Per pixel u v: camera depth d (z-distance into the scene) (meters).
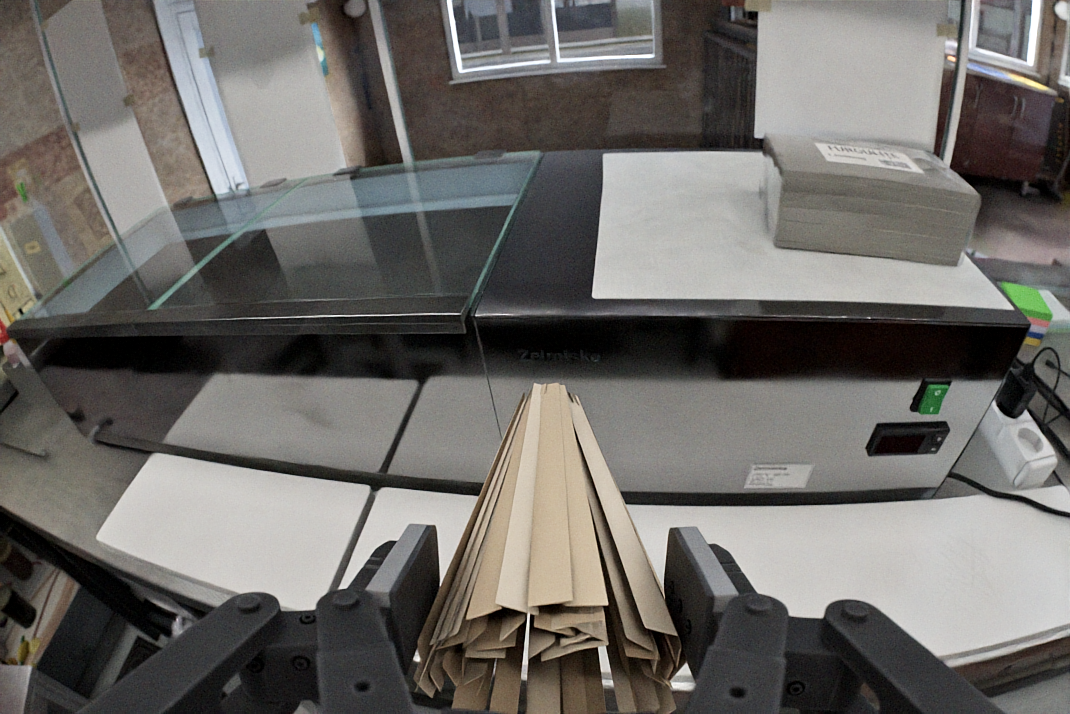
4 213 1.140
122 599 0.712
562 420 0.197
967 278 0.332
